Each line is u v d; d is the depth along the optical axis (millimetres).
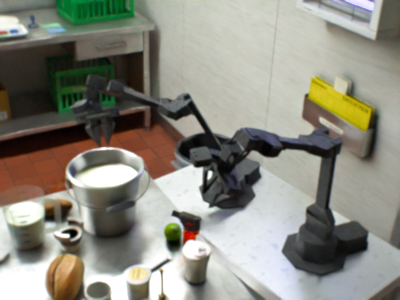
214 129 3355
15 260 1528
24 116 3725
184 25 3397
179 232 1591
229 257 1792
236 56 2947
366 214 2321
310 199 2088
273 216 1988
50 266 1408
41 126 3609
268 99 2774
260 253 1812
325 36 2298
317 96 2367
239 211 2008
